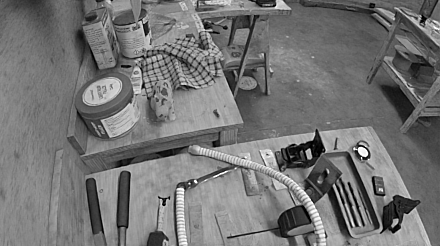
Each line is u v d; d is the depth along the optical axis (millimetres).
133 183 504
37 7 341
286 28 2355
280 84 1914
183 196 472
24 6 294
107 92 491
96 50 612
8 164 279
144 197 490
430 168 1565
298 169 510
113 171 518
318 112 1779
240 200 483
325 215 465
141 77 636
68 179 430
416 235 439
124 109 503
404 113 1813
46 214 365
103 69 677
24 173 316
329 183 444
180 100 601
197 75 634
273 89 1885
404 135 1700
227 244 444
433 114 1480
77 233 431
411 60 1489
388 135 1694
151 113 586
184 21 794
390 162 517
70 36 522
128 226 456
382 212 464
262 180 500
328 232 451
